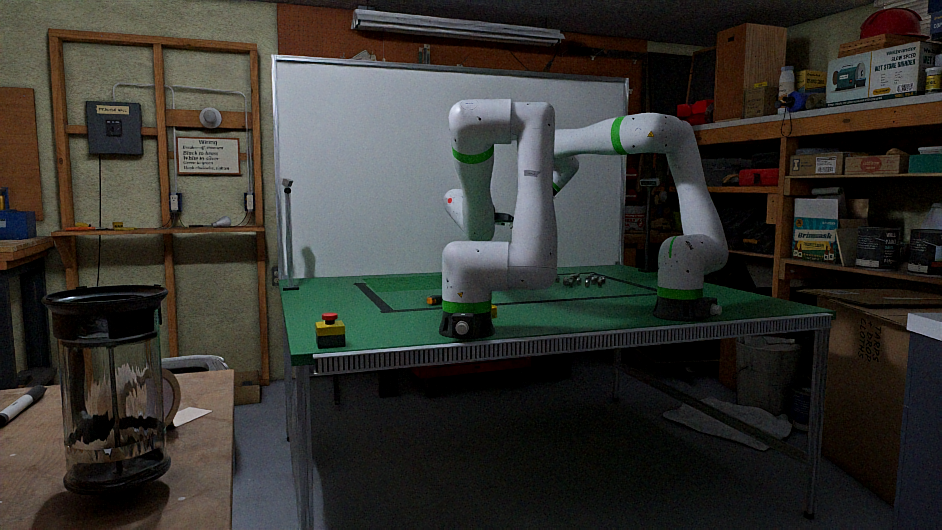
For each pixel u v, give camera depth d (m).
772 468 2.497
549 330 1.739
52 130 3.115
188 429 0.839
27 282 3.136
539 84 2.990
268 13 3.409
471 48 3.810
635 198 4.185
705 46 4.433
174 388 0.839
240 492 2.293
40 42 3.056
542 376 3.610
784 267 3.239
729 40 3.570
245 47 3.300
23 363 3.182
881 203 3.365
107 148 3.132
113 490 0.613
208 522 0.605
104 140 3.123
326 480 2.391
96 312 0.592
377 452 2.647
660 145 1.931
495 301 2.182
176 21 3.256
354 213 2.778
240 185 3.456
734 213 3.772
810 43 3.742
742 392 3.053
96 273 3.255
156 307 0.643
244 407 3.183
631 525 2.074
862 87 2.817
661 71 4.301
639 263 4.448
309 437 1.527
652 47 4.290
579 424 2.966
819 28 3.679
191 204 3.379
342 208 2.759
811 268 3.304
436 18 3.420
